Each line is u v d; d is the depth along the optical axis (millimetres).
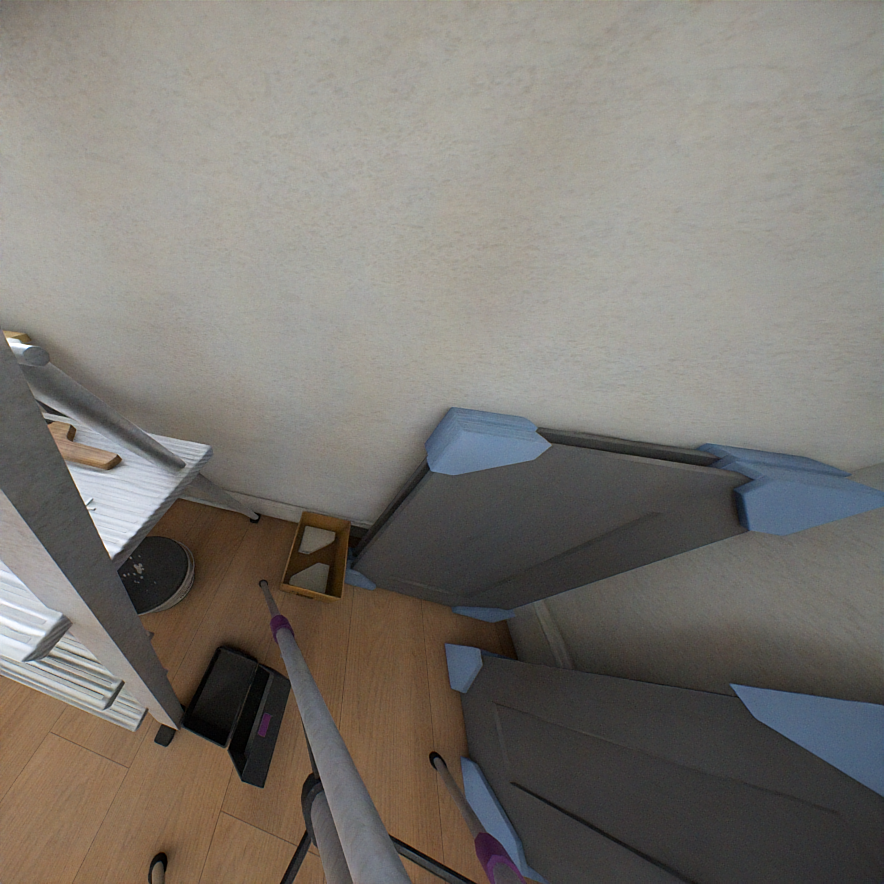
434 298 300
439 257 270
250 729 502
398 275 292
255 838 449
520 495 415
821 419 298
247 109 225
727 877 272
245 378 473
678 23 157
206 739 488
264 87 213
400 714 573
